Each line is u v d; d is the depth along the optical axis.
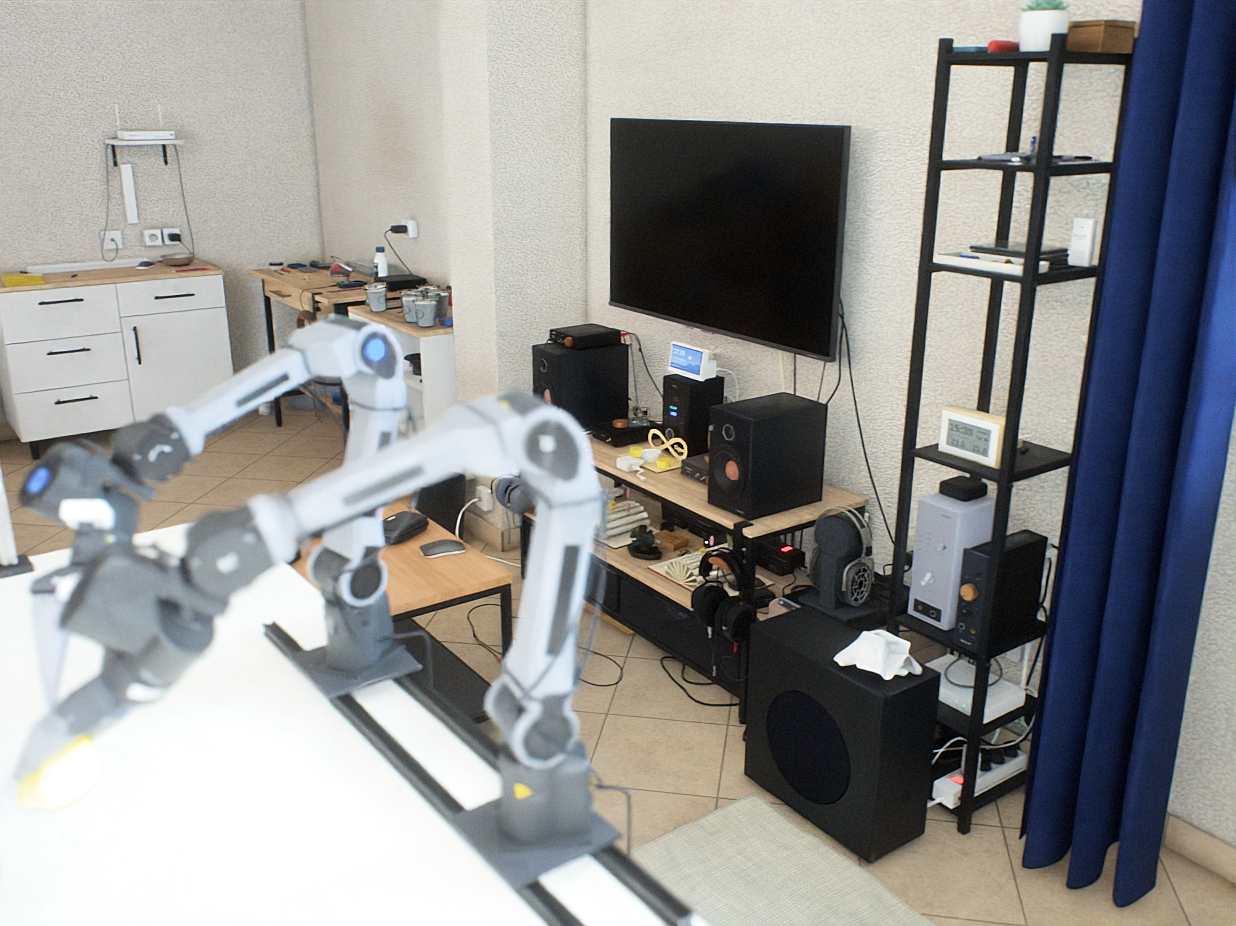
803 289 2.773
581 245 3.717
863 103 2.664
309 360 1.259
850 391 2.870
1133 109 1.779
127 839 1.125
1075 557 2.016
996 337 2.384
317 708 1.365
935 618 2.378
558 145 3.567
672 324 3.429
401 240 4.909
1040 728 2.271
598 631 3.281
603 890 1.056
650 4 3.239
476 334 3.723
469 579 2.543
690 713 2.849
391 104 4.745
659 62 3.253
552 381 3.308
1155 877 2.172
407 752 1.239
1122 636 2.006
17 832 1.135
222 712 1.356
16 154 4.795
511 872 1.040
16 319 4.550
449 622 3.333
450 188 3.686
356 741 1.296
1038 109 2.294
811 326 2.774
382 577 1.379
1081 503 1.984
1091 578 2.038
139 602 0.850
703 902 2.178
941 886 2.231
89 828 1.142
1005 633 2.315
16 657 1.485
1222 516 2.135
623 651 3.164
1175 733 2.056
